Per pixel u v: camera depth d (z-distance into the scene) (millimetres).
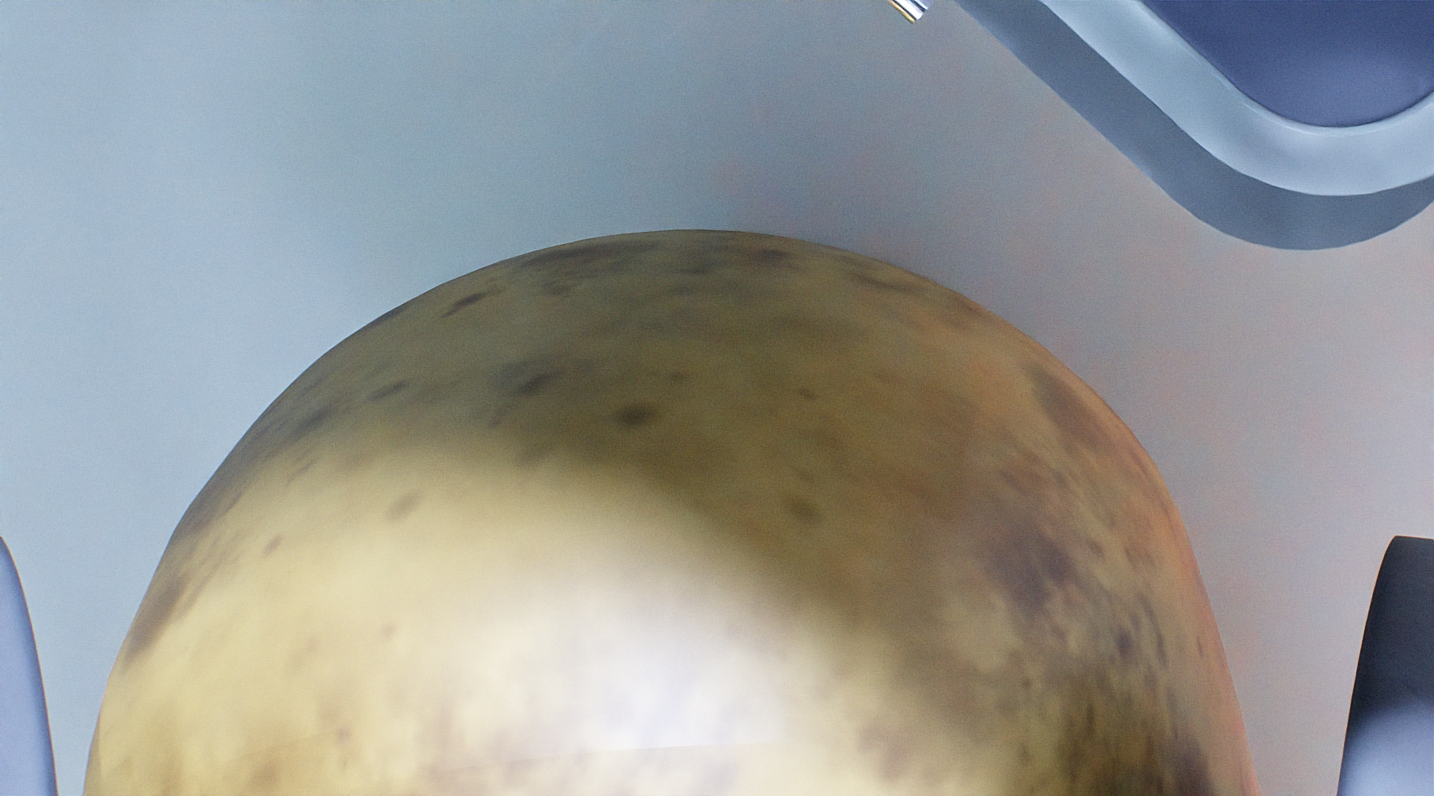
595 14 196
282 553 149
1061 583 154
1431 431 203
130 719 149
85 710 210
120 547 207
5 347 203
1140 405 203
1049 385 169
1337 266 200
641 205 200
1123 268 200
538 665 141
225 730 144
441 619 143
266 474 156
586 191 199
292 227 200
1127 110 111
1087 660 153
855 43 196
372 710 142
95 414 204
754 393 153
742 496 147
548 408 151
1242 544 206
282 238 201
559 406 151
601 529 145
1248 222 111
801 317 161
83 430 205
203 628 149
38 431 205
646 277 164
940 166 198
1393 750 136
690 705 141
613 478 147
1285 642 208
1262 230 111
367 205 200
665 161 199
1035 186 199
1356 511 205
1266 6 109
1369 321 201
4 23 197
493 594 143
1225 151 109
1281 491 204
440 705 141
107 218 200
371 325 171
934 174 199
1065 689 150
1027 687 148
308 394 164
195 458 205
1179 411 203
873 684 144
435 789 139
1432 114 108
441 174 199
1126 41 108
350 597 145
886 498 150
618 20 196
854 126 198
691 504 146
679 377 153
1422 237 199
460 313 164
